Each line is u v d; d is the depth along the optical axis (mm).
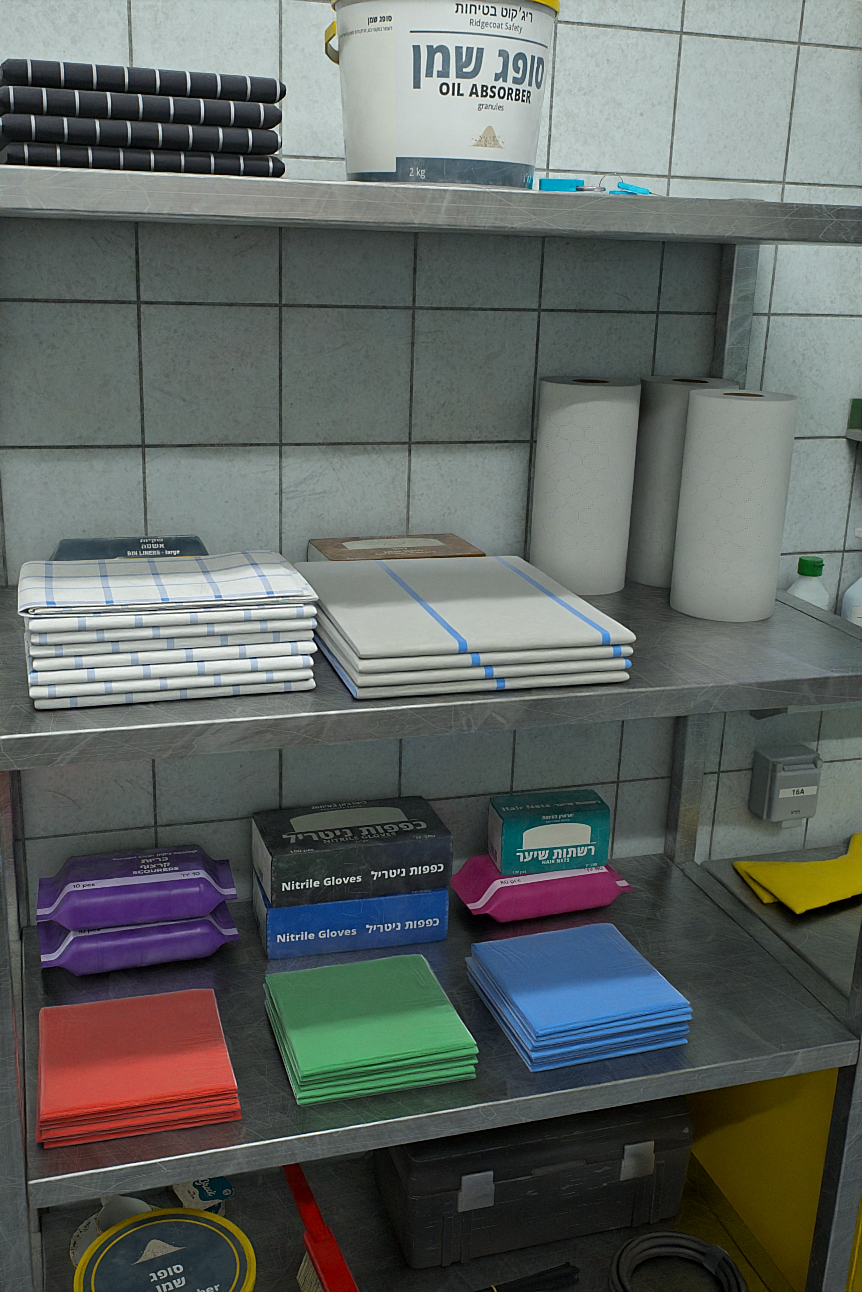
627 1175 1604
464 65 998
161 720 1025
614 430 1390
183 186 905
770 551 1345
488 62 1002
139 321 1351
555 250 1461
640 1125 1595
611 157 1448
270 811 1527
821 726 1772
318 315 1404
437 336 1450
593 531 1419
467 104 1009
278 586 1080
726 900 1629
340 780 1580
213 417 1404
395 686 1091
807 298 1572
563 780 1675
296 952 1464
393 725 1078
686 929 1556
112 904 1391
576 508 1412
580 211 994
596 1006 1305
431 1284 1545
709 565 1345
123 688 1045
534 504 1454
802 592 1597
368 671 1074
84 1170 1122
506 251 1444
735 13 1441
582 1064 1292
